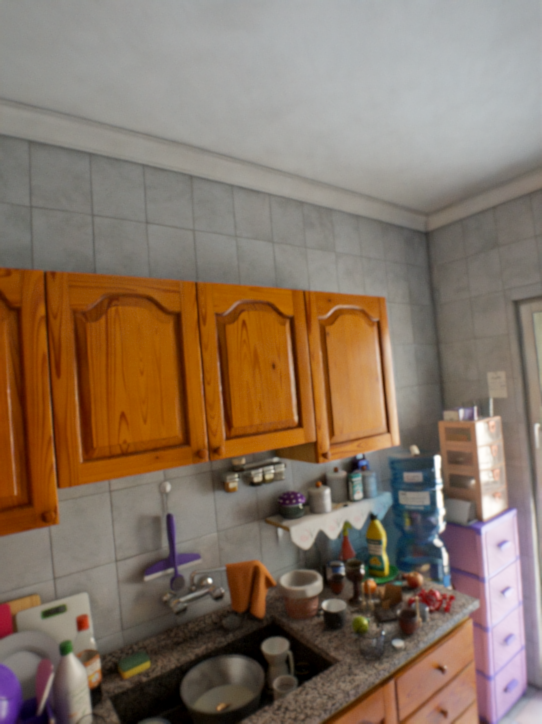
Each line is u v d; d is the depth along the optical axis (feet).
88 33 3.503
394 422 6.231
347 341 5.795
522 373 7.447
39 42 3.530
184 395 4.359
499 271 7.570
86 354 3.827
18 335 3.528
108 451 3.880
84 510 4.555
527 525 7.333
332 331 5.644
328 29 3.706
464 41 3.932
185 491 5.258
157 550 4.987
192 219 5.623
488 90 4.698
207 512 5.407
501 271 7.544
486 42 3.953
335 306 5.721
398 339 7.958
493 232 7.619
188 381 4.375
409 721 4.504
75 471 3.673
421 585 5.875
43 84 4.045
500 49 4.053
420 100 4.828
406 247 8.355
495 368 7.724
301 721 3.612
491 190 7.406
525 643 7.385
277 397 5.028
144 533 4.915
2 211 4.310
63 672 3.608
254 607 5.057
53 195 4.620
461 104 4.943
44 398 3.577
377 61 4.154
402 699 4.461
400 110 5.002
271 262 6.342
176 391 4.313
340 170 6.417
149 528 4.955
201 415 4.430
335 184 6.881
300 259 6.686
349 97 4.699
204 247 5.696
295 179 6.500
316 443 5.338
